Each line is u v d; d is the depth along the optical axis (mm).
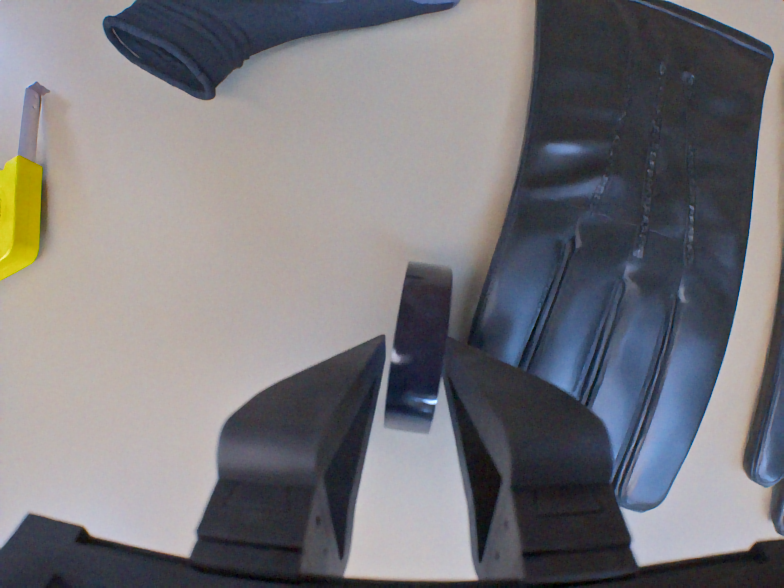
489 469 103
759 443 147
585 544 56
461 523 167
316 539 69
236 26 140
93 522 182
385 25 176
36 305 187
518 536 60
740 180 144
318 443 70
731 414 158
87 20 192
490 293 154
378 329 172
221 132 181
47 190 189
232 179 180
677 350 146
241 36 143
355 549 170
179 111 183
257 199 178
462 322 170
